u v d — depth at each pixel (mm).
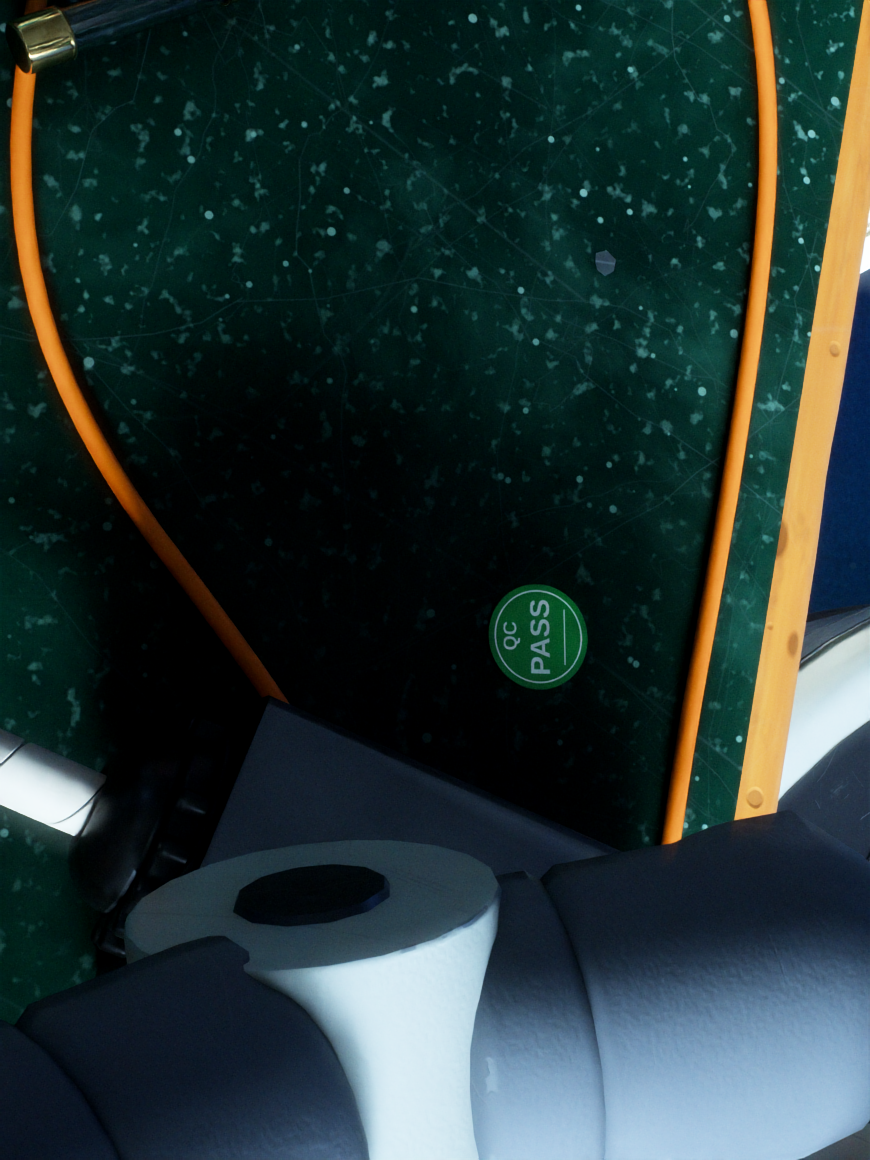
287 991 106
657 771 253
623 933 114
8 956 223
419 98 255
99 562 233
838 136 275
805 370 268
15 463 231
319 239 247
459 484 249
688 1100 113
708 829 124
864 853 757
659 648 255
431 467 248
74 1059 98
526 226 257
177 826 204
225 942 109
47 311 232
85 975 225
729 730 257
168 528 236
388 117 253
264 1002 105
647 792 252
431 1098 109
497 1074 110
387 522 245
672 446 260
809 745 757
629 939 114
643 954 113
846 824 756
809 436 267
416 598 245
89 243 238
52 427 233
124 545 234
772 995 114
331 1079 104
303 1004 106
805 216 271
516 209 257
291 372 244
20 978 223
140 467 236
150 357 238
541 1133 111
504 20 260
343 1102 104
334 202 249
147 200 241
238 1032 102
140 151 241
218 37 247
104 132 240
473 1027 111
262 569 239
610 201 262
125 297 238
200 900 117
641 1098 112
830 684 768
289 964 106
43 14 232
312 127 249
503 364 253
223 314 242
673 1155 114
